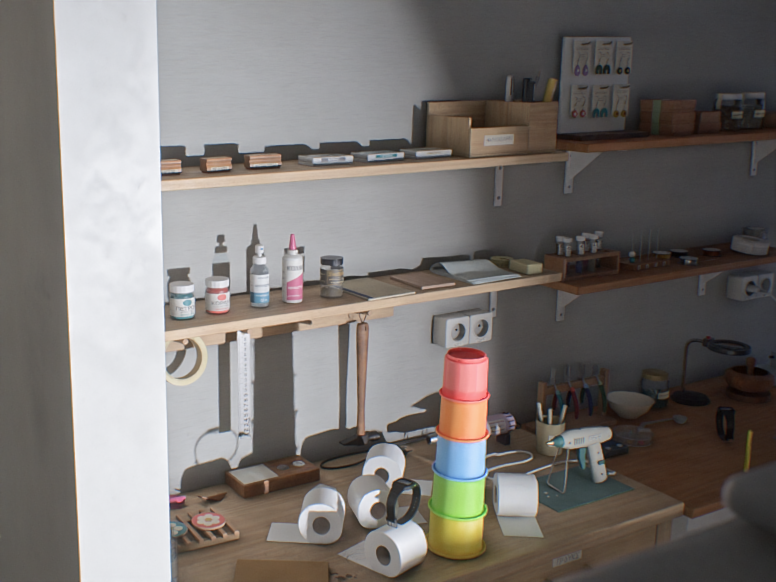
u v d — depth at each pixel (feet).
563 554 5.508
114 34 3.600
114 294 3.790
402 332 6.771
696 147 7.898
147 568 4.089
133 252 3.796
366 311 6.308
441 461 5.274
